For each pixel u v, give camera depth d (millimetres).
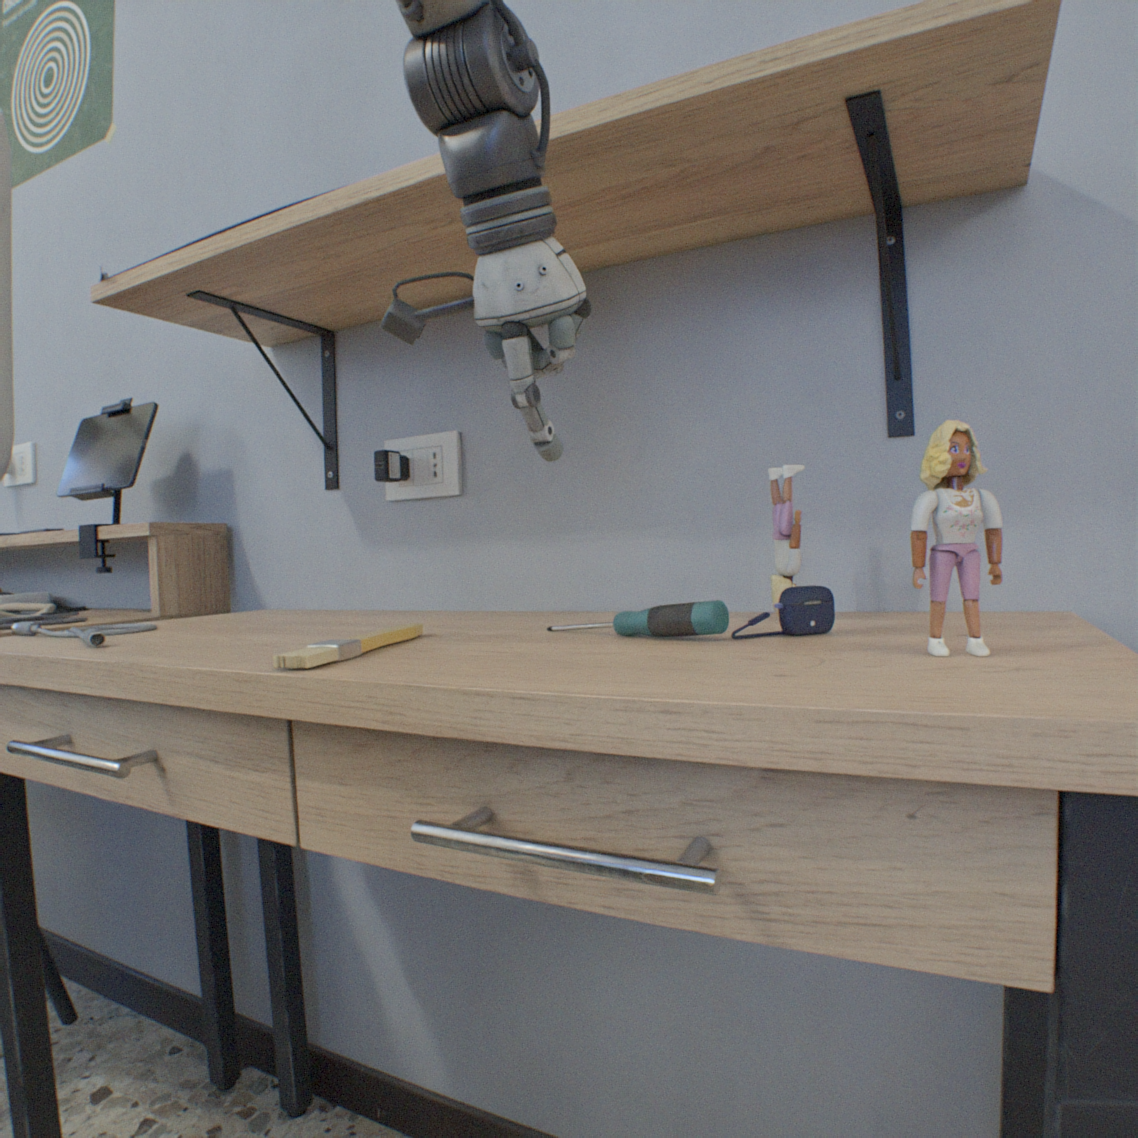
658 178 628
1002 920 311
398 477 934
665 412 811
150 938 1291
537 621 759
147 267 793
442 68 423
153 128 1207
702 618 542
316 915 1088
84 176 1306
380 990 1036
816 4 717
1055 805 301
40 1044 740
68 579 1362
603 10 824
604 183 634
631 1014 856
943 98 510
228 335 1012
